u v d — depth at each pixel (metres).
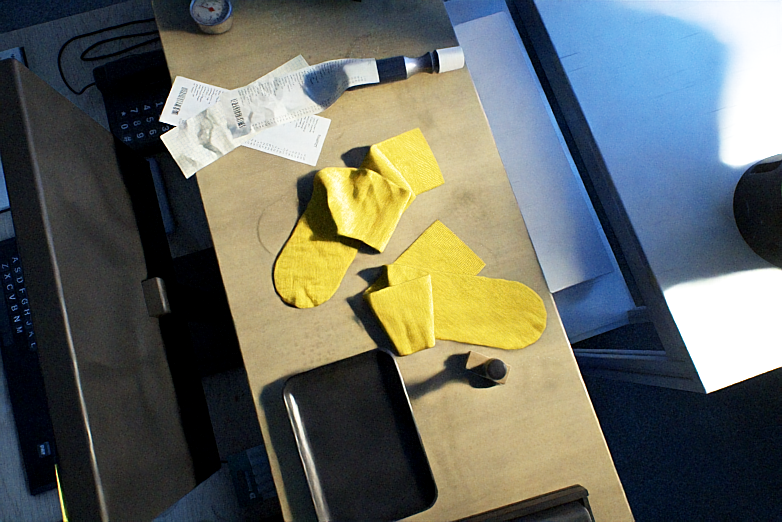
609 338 1.597
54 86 0.939
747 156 0.644
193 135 0.640
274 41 0.665
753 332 0.605
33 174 0.485
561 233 1.396
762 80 0.663
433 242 0.618
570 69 0.662
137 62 0.876
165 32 0.666
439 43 0.668
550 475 0.575
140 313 0.611
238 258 0.614
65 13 1.770
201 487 0.821
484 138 0.645
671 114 0.653
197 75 0.655
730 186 0.637
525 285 0.612
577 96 0.655
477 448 0.579
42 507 0.813
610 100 0.655
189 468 0.617
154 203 0.767
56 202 0.502
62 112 0.569
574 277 1.375
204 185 0.630
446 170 0.637
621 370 0.804
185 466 0.608
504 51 1.490
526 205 1.408
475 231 0.624
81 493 0.435
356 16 0.673
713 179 0.638
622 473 1.527
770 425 1.557
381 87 0.656
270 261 0.614
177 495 0.567
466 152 0.642
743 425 1.556
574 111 0.675
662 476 1.527
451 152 0.641
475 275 0.611
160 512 0.522
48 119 0.535
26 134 0.492
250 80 0.655
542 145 1.440
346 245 0.616
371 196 0.617
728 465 1.535
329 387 0.585
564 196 1.414
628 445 1.541
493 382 0.592
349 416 0.580
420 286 0.593
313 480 0.563
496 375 0.529
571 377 0.595
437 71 0.645
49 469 0.806
